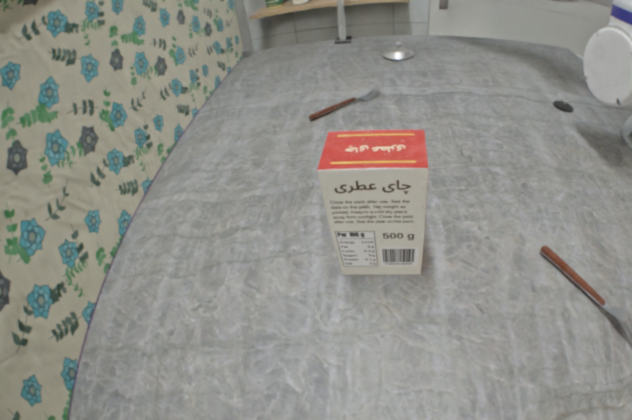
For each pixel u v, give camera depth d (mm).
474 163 589
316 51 996
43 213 280
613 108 786
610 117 747
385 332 392
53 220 303
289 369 361
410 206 342
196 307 406
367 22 1435
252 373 356
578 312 404
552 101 771
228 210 519
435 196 534
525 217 508
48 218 292
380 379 357
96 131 386
